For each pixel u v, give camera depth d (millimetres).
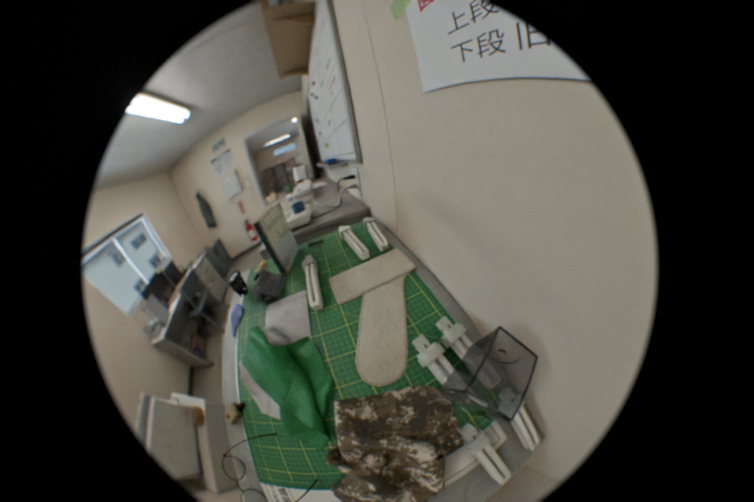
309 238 520
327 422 129
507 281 133
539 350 78
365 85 167
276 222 320
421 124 147
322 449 89
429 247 291
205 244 1706
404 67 75
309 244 442
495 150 81
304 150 1150
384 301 275
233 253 2188
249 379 162
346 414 132
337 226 537
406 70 79
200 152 737
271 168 5139
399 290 287
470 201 152
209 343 971
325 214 555
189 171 775
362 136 329
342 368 197
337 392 168
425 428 108
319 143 1014
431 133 144
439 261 275
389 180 326
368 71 124
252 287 352
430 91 88
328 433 115
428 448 70
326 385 170
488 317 178
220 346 971
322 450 90
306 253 420
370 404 149
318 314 274
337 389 172
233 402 121
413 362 191
